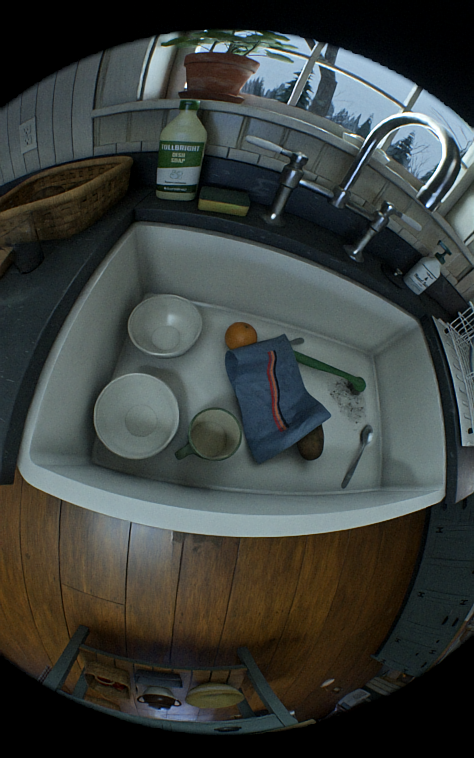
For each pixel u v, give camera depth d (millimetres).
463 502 767
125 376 363
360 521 219
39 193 226
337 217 370
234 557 880
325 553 949
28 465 167
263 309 525
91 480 209
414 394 419
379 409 535
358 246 355
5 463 140
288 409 472
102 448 371
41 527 701
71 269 228
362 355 594
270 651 604
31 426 183
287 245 359
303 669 484
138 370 441
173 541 860
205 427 423
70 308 239
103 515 831
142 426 396
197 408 439
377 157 200
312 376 523
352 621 725
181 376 455
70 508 797
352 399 527
